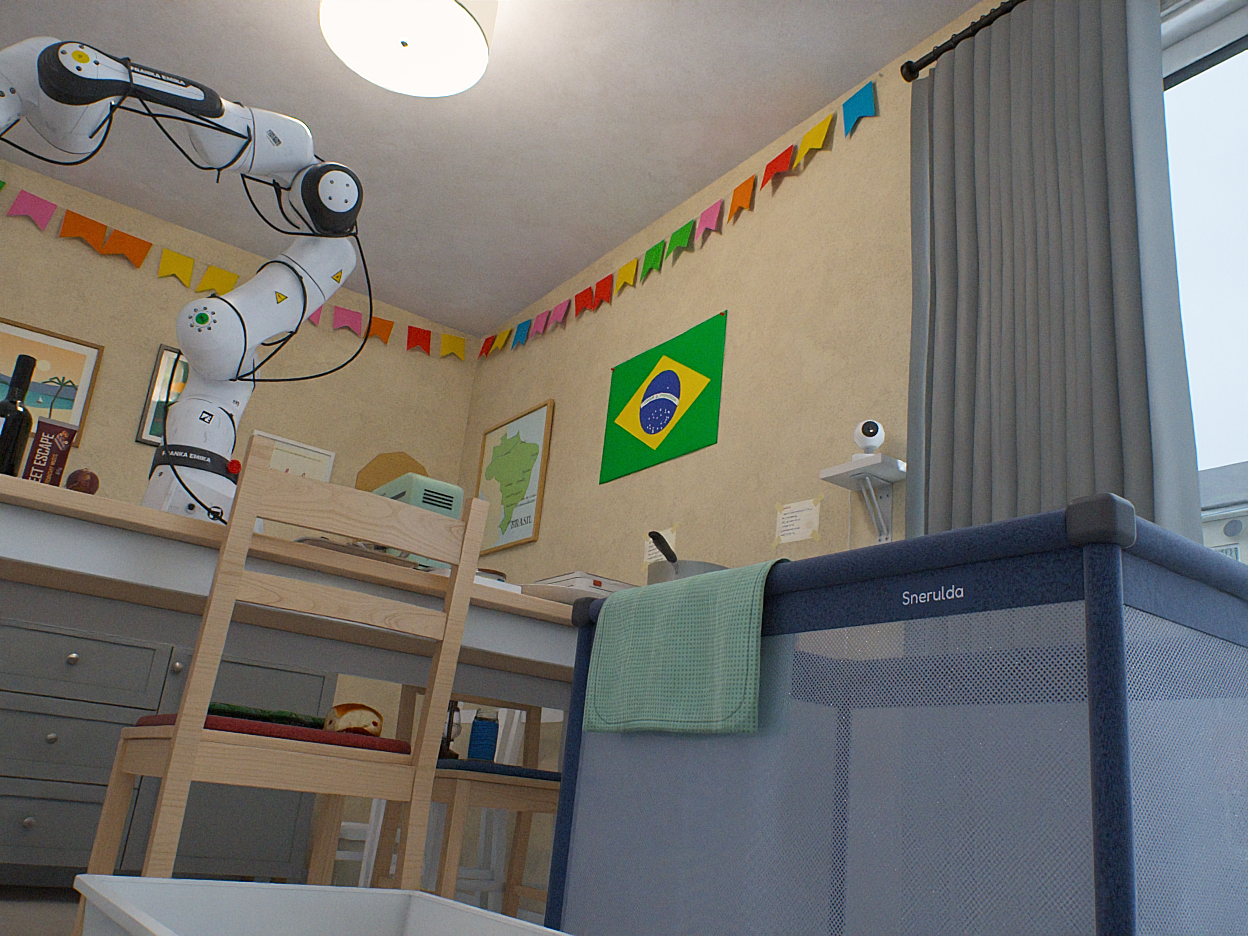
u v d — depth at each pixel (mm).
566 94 2911
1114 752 921
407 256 3884
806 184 2830
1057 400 1886
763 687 1337
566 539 3424
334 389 4071
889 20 2528
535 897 2552
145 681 3068
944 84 2365
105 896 998
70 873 3237
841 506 2393
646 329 3346
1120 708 933
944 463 2074
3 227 3486
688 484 2925
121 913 920
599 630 1625
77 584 2034
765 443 2686
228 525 1507
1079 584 1002
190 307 1649
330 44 2466
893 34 2570
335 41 2455
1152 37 1935
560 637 1903
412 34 2405
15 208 3498
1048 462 1869
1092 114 1992
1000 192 2140
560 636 1903
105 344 3605
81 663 2979
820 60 2682
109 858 1665
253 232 3828
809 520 2469
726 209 3134
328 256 1793
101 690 2991
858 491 2356
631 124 3008
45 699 2905
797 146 2911
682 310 3193
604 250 3699
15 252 3493
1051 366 1918
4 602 2056
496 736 2991
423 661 2552
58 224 3590
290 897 1278
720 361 2946
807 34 2599
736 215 3079
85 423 3519
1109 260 1892
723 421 2864
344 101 3041
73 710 2940
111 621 2162
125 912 910
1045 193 2042
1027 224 2058
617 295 3570
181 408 1671
